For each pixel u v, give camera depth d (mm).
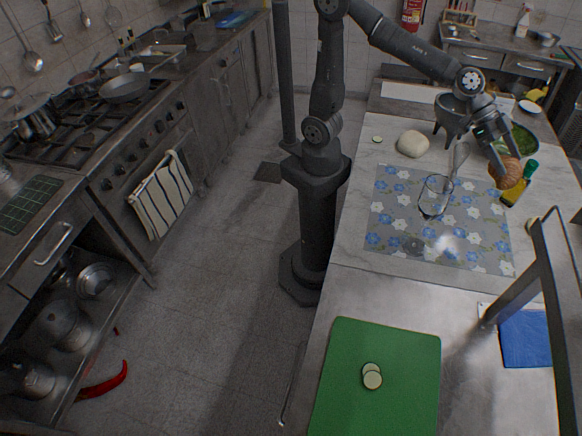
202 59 1823
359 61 2832
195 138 1925
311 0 2515
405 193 1011
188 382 1459
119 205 1393
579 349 293
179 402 1394
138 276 1643
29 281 986
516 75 2462
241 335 1618
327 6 715
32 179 1154
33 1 1265
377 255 862
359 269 837
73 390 1236
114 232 1401
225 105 2224
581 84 1809
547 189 1003
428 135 1219
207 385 1450
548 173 1058
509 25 2165
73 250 1770
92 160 1210
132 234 1517
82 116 1425
